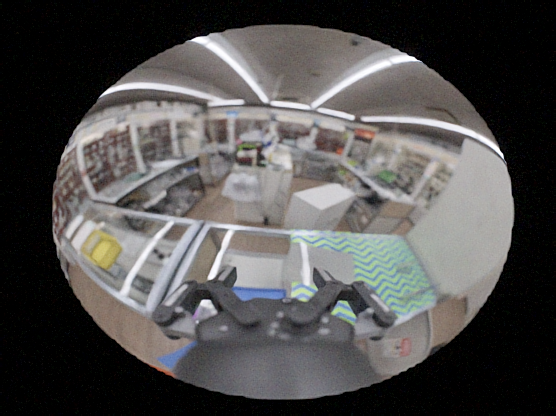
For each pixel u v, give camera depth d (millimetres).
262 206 1759
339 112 3291
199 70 735
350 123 4303
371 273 503
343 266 530
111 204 654
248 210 1815
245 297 376
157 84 701
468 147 218
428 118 1058
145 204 1037
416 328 330
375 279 475
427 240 555
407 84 490
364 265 540
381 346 443
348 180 2356
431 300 331
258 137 1647
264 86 1741
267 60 696
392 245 667
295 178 3638
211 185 2669
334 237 681
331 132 4543
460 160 305
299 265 518
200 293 84
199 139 2196
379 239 702
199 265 572
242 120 4126
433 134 1650
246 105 3913
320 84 1358
